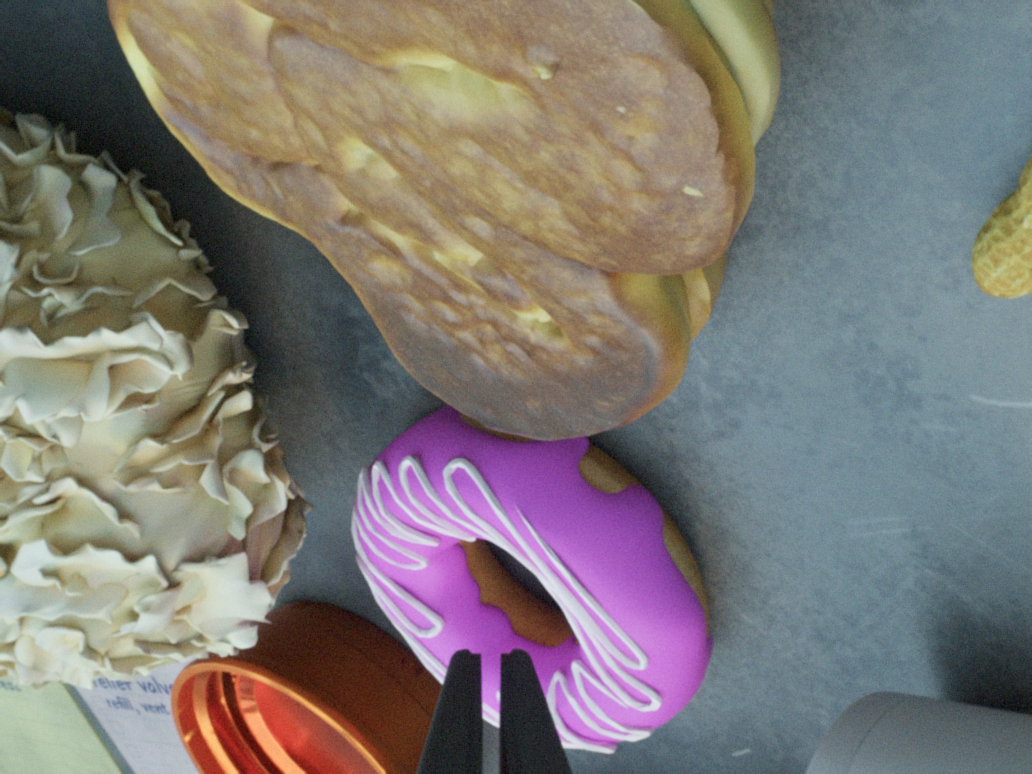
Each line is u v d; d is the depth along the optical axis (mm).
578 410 387
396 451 456
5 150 438
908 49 335
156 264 444
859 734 398
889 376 385
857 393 393
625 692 452
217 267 499
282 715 598
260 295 496
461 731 176
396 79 336
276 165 388
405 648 564
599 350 366
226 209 481
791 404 407
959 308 364
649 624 434
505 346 383
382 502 459
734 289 395
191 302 451
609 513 431
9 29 486
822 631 448
